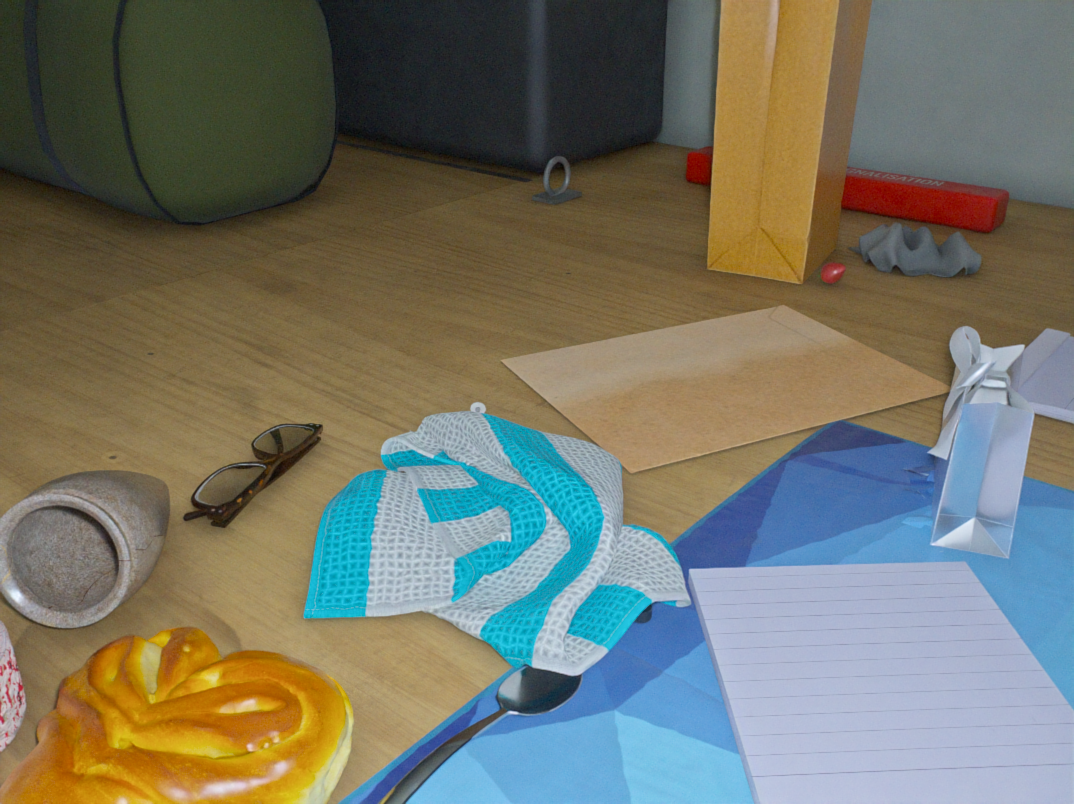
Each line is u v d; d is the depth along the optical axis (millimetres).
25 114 1352
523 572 630
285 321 1022
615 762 501
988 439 638
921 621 581
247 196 1319
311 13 1321
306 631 591
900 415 836
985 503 650
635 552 628
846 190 1368
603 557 592
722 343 965
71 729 466
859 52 1125
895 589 608
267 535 680
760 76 1055
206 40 1204
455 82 1567
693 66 1680
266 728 457
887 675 541
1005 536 649
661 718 527
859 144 1548
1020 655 555
